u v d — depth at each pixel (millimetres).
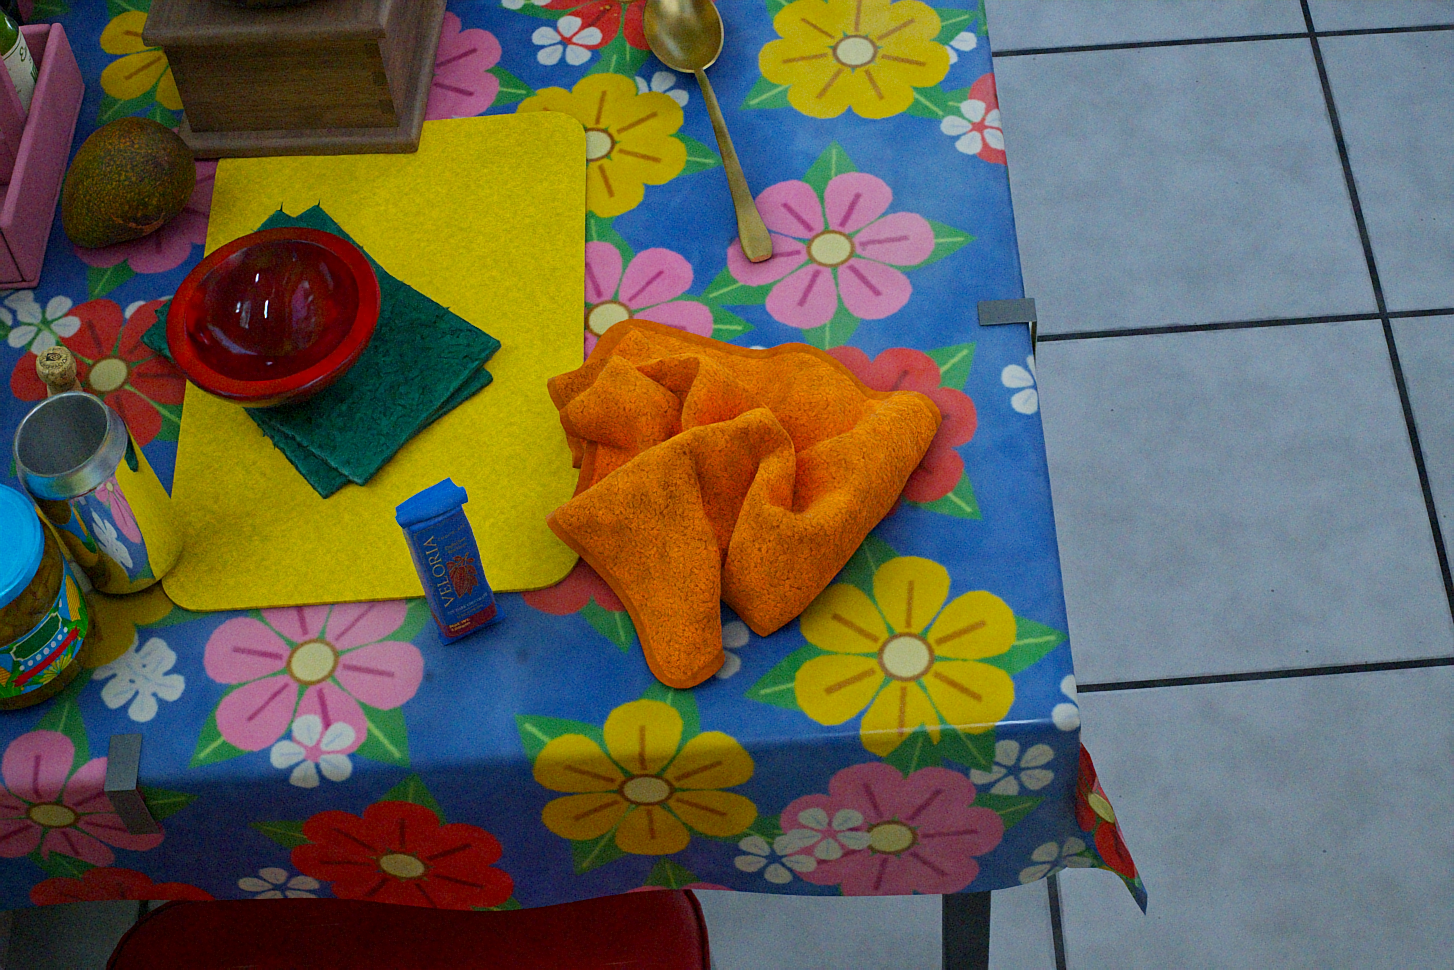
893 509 1338
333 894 1372
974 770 1279
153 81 1586
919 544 1323
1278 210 2433
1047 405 2309
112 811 1293
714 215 1476
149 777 1272
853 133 1509
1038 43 2598
